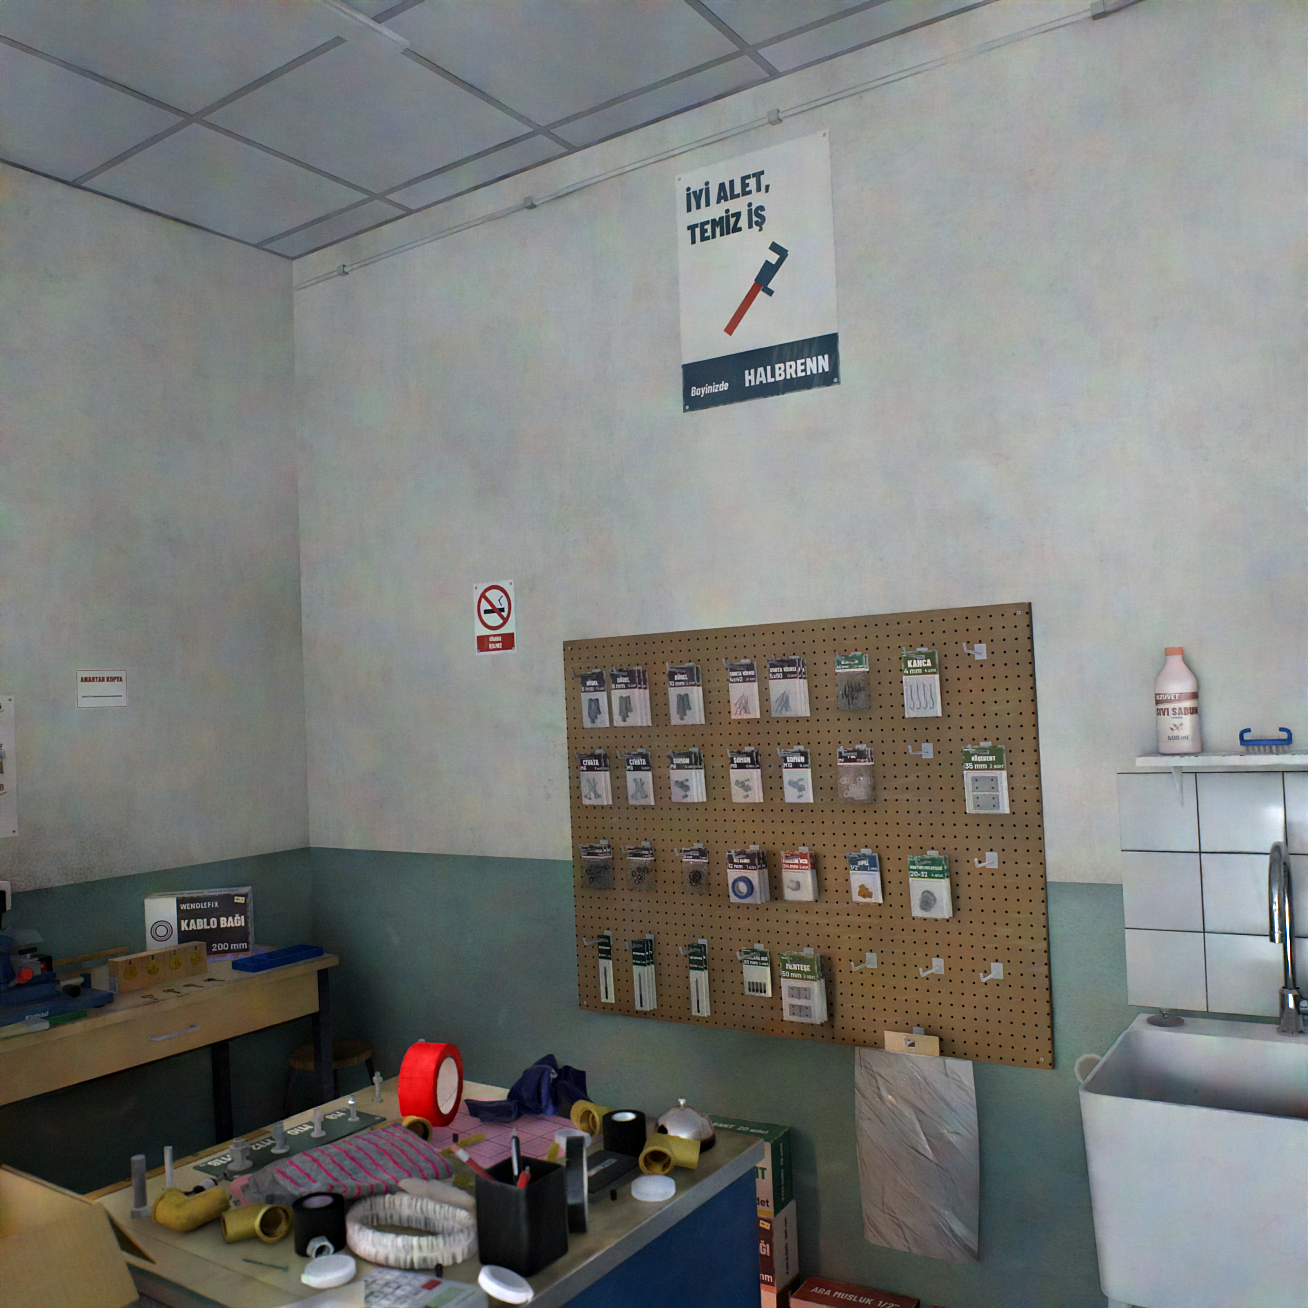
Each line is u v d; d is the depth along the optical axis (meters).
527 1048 3.109
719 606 2.791
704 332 2.820
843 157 2.619
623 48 2.563
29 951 2.503
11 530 2.876
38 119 2.704
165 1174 1.473
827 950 2.599
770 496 2.717
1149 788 2.244
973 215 2.450
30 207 2.955
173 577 3.259
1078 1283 2.303
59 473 2.991
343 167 3.067
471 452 3.239
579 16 2.430
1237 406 2.163
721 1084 2.775
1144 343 2.257
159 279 3.270
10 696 2.838
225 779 3.361
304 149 2.953
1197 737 2.131
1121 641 2.279
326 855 3.558
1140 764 2.145
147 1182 1.447
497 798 3.174
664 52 2.587
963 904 2.427
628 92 2.757
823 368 2.643
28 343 2.937
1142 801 2.251
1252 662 2.146
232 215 3.323
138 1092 3.061
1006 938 2.375
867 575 2.581
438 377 3.313
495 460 3.190
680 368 2.859
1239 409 2.161
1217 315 2.182
